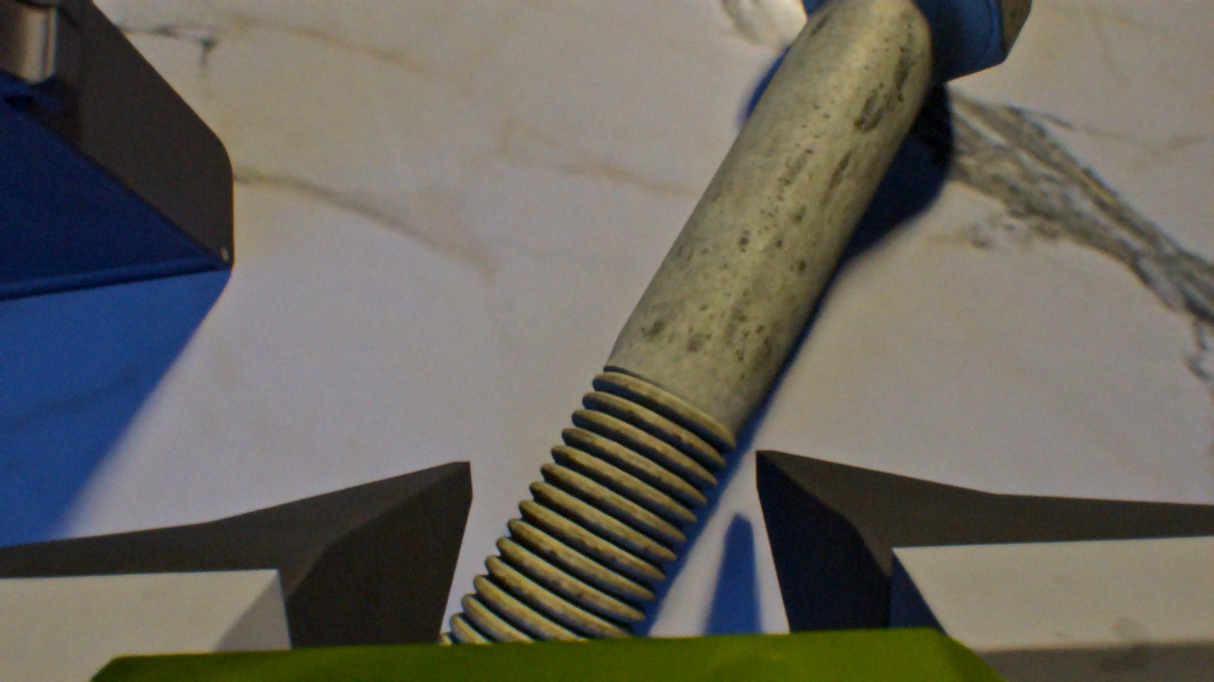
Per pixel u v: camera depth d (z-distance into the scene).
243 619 0.050
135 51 0.110
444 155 0.139
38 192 0.102
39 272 0.123
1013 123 0.143
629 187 0.138
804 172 0.109
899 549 0.054
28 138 0.091
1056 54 0.147
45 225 0.110
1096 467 0.125
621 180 0.138
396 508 0.082
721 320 0.104
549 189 0.138
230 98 0.142
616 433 0.101
